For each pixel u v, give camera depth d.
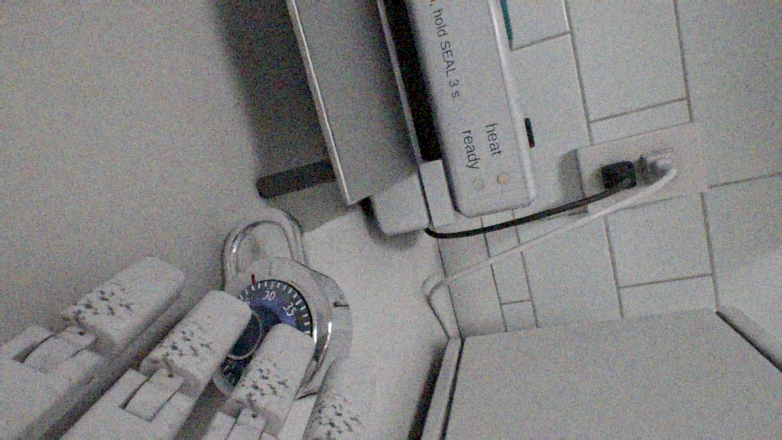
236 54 0.197
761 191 0.441
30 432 0.070
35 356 0.078
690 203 0.460
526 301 0.530
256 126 0.201
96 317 0.089
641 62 0.442
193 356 0.093
